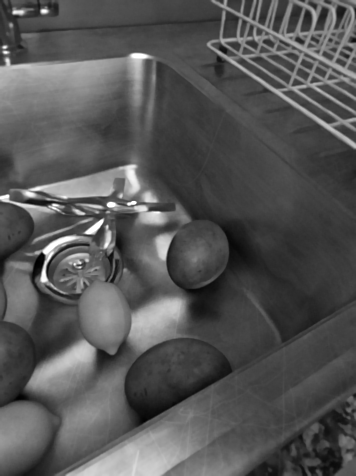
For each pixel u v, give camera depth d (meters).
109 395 0.324
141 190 0.531
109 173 0.551
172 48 0.483
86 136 0.496
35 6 0.397
